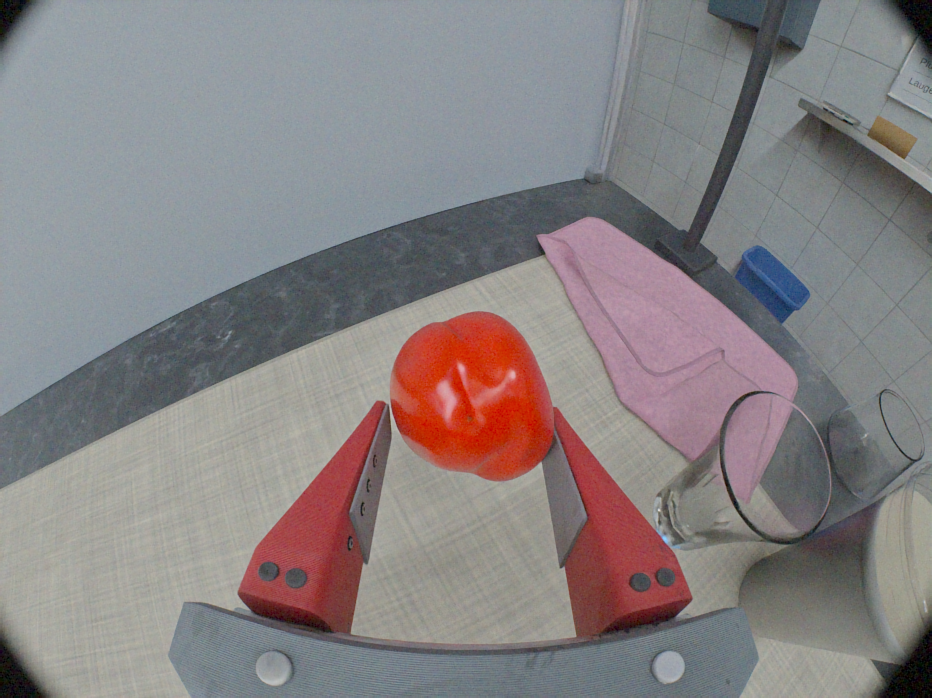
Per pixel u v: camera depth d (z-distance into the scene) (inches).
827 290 34.14
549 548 7.54
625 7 10.80
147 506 7.44
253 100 8.64
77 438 8.43
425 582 7.08
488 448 3.40
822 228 31.97
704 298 12.69
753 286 40.47
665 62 42.85
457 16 9.42
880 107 17.77
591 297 12.29
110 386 9.99
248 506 7.93
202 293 12.48
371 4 7.98
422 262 13.75
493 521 8.01
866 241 26.12
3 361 7.45
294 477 8.56
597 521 2.86
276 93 8.88
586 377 10.51
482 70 11.54
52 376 9.61
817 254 34.11
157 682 4.34
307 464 8.81
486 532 7.84
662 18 37.90
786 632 4.03
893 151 17.07
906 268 21.67
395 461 8.96
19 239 5.99
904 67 13.25
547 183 17.67
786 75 26.63
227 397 9.97
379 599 6.77
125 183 7.78
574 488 3.34
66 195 6.52
